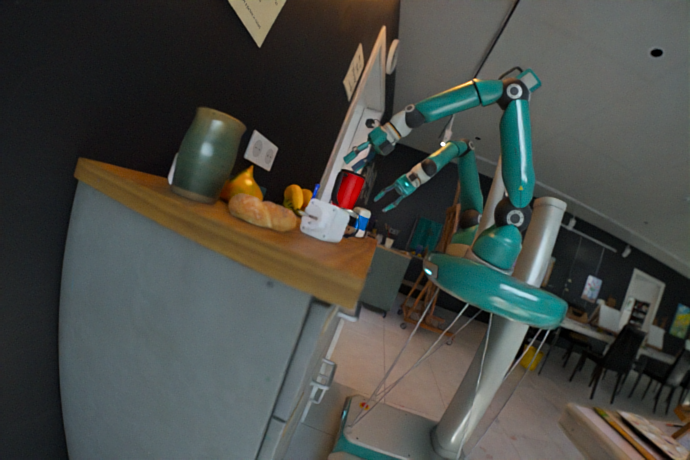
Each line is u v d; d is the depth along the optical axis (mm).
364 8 1074
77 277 280
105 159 321
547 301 601
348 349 1986
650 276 4113
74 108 244
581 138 2250
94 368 278
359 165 810
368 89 2276
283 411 249
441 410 1482
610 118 1734
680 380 1907
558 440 1310
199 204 287
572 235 4464
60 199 267
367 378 1646
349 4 908
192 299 251
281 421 250
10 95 160
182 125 452
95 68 248
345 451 799
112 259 268
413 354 2282
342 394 1385
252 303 241
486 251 689
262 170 838
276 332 238
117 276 267
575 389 2347
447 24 1719
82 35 209
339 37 967
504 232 658
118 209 267
